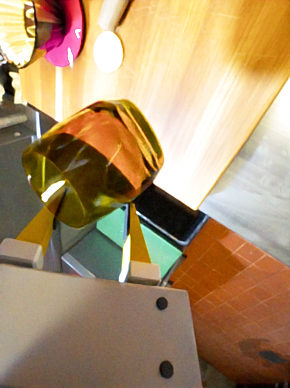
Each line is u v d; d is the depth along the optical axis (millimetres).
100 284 92
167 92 232
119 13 201
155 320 89
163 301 95
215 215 327
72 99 324
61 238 952
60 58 279
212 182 256
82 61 276
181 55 204
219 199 309
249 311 1667
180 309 96
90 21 239
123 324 83
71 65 290
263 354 1852
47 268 1008
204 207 332
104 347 75
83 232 1145
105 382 67
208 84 204
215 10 169
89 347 73
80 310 82
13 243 99
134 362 74
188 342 86
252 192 274
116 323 83
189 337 88
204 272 1747
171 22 193
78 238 1131
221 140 225
